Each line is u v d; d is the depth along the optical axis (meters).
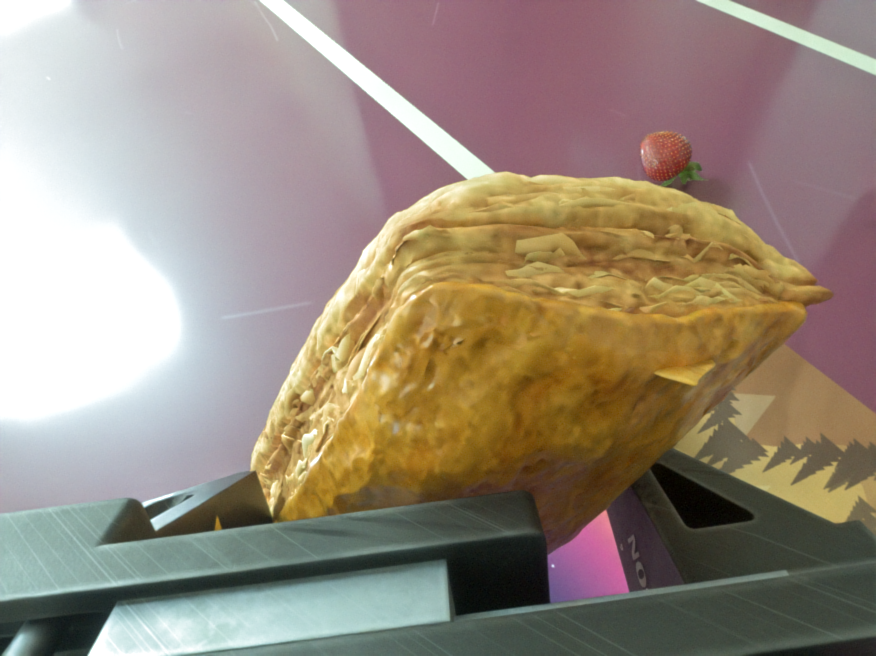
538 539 0.064
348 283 0.084
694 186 0.458
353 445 0.082
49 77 0.678
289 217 0.485
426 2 0.690
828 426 0.329
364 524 0.068
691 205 0.078
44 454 0.372
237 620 0.060
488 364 0.066
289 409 0.110
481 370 0.067
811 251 0.407
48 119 0.621
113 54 0.695
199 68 0.651
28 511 0.078
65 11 0.787
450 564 0.065
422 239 0.065
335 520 0.069
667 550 0.087
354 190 0.497
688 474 0.103
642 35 0.598
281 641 0.057
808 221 0.424
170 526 0.085
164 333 0.423
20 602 0.064
